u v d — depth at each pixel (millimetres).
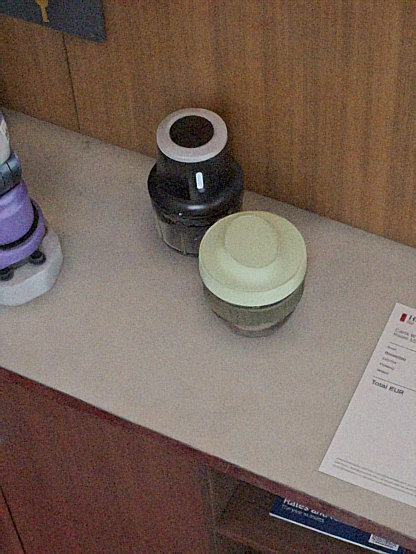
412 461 1671
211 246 1739
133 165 2021
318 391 1746
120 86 1932
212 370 1774
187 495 1842
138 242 1922
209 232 1756
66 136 2067
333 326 1812
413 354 1775
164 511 1923
